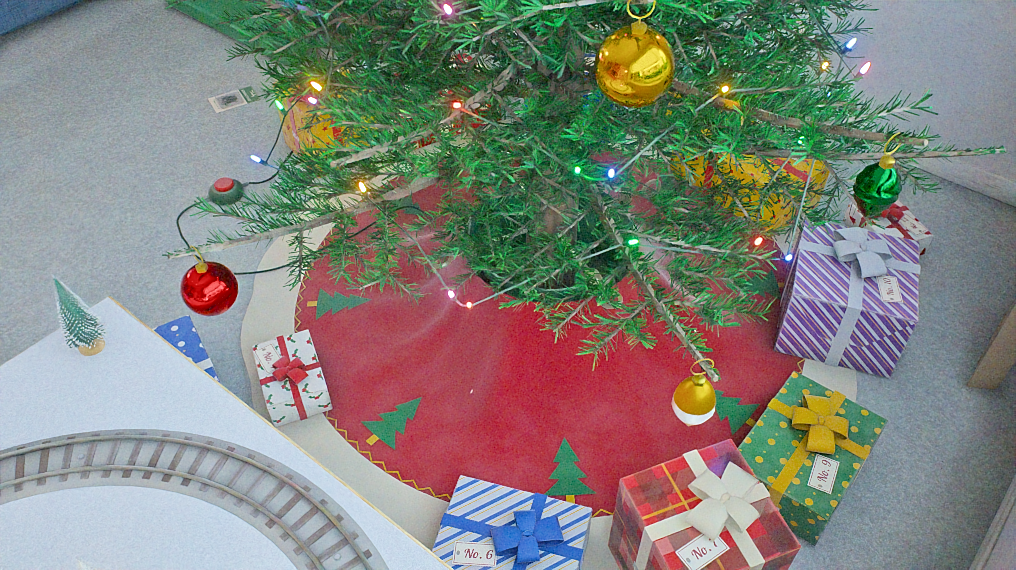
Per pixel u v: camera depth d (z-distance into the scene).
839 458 1.318
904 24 1.773
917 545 1.311
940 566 1.288
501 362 1.465
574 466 1.402
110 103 2.133
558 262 1.059
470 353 1.515
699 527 1.094
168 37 2.343
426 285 1.637
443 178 1.231
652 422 1.457
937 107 1.828
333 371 1.544
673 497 1.140
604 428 1.451
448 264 1.493
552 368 1.483
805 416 1.339
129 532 0.833
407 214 1.832
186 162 1.969
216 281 1.004
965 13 1.686
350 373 1.540
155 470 0.868
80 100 2.143
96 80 2.203
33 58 2.278
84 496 0.860
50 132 2.053
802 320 1.491
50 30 2.375
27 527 0.838
